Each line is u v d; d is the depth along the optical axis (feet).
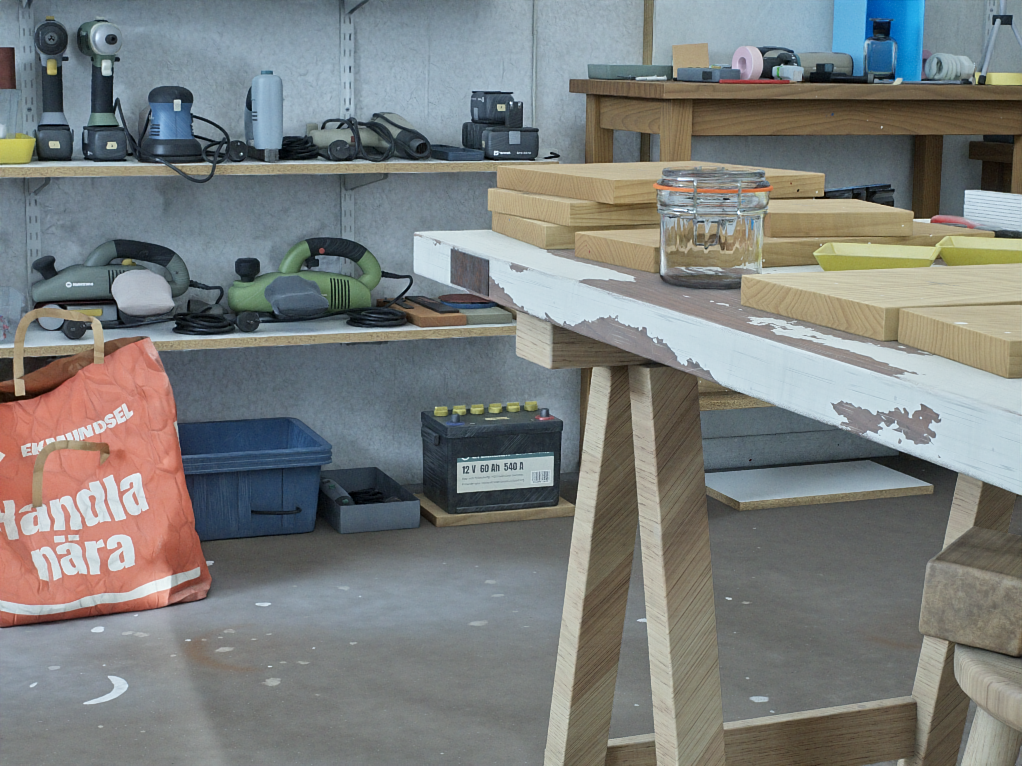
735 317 3.705
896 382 3.039
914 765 5.979
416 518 11.454
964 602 4.118
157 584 9.730
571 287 4.296
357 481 12.316
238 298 11.509
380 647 9.170
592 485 5.053
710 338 3.652
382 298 12.330
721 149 12.809
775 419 13.343
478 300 11.888
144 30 11.471
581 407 12.661
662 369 4.708
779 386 3.404
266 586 10.185
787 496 12.166
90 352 9.852
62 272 11.168
